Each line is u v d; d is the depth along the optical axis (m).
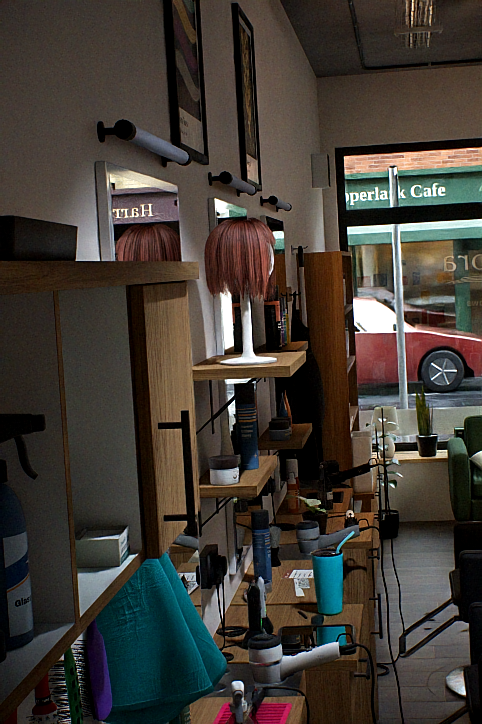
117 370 1.634
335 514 4.942
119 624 2.074
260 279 3.147
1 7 1.795
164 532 1.698
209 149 3.707
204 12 3.732
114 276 1.388
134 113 2.672
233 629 3.422
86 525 1.656
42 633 1.279
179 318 1.883
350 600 4.458
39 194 1.942
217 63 3.957
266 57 5.480
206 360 3.421
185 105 3.248
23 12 1.901
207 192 3.631
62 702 1.795
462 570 5.029
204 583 3.190
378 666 5.653
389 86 8.826
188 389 1.932
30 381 1.298
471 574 5.017
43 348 1.293
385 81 8.826
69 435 1.649
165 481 1.721
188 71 3.320
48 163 1.999
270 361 3.193
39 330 1.292
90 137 2.280
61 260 1.283
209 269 3.192
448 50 8.040
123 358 1.631
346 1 6.376
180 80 3.190
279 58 6.097
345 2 6.399
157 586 2.113
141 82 2.760
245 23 4.632
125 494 1.646
